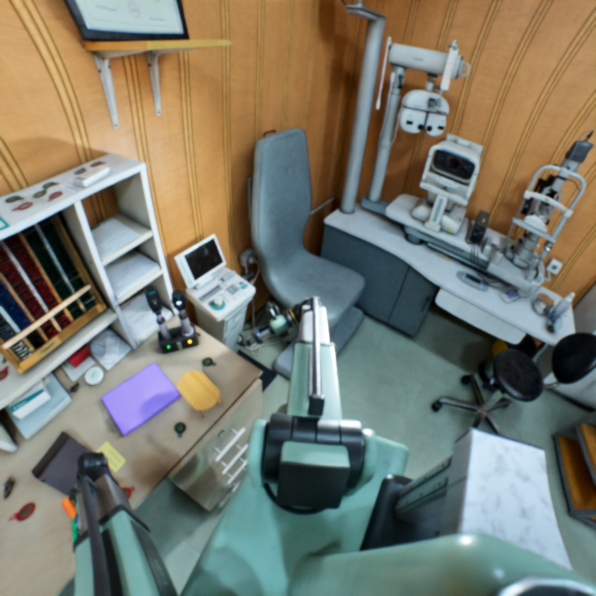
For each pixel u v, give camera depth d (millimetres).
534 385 1314
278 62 1290
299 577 345
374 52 1370
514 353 1459
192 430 897
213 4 874
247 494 483
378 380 1937
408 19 1462
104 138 833
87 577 324
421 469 1524
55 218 763
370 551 144
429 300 1922
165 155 1078
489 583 60
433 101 1433
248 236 1810
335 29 1480
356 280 1806
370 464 386
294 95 1523
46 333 787
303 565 365
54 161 732
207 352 1109
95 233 912
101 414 887
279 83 1380
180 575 1087
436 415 1768
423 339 2198
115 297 933
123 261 1038
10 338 704
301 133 1433
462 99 1578
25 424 793
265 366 1958
